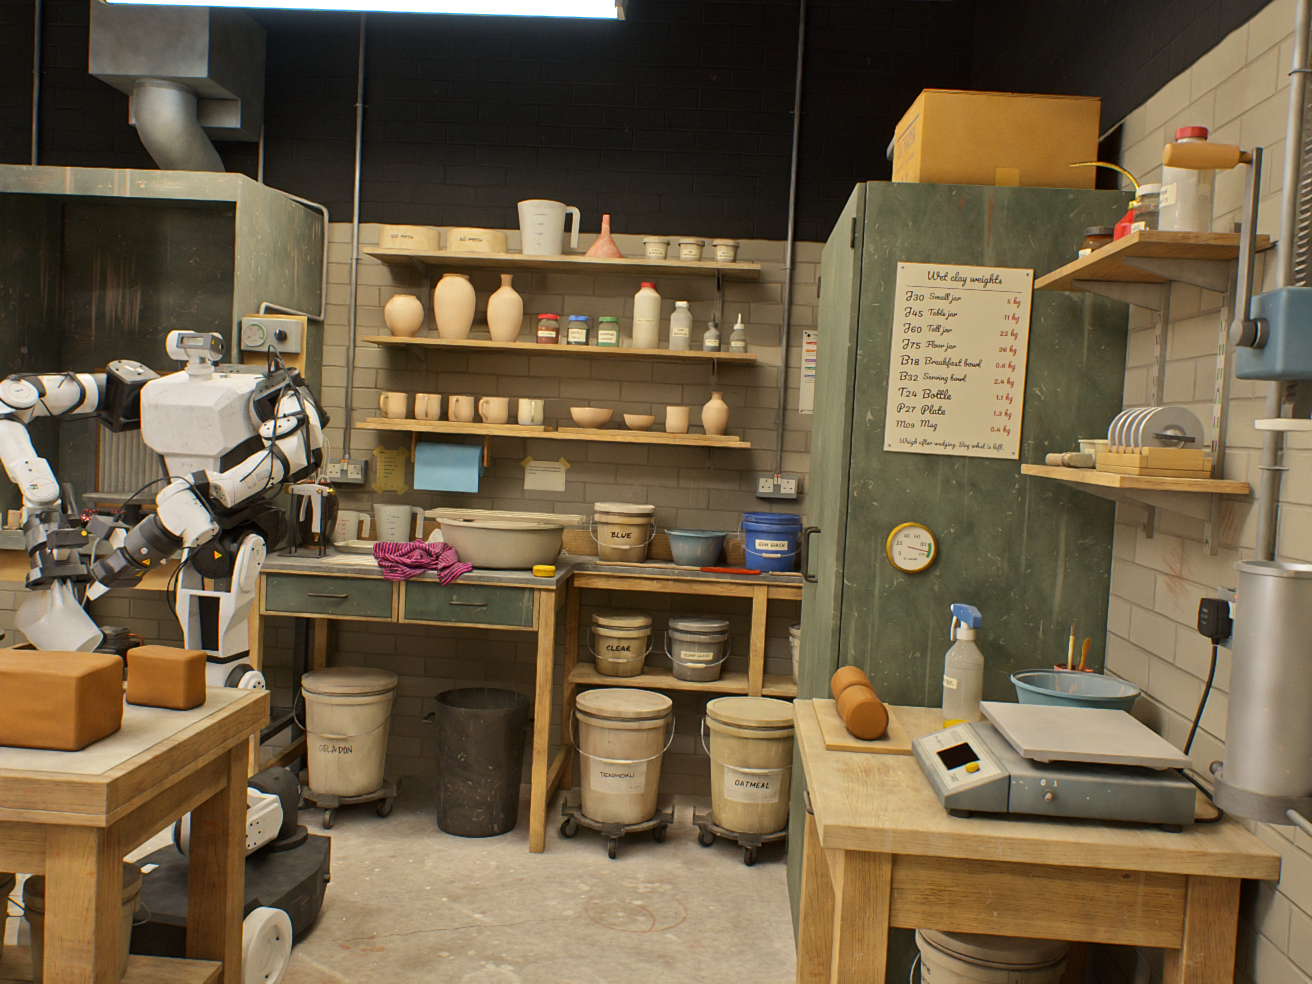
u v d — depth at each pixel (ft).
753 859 11.746
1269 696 4.419
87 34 13.944
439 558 11.759
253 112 13.552
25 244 12.770
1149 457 5.750
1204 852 5.182
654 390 13.728
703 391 13.694
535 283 13.756
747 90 13.503
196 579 9.390
